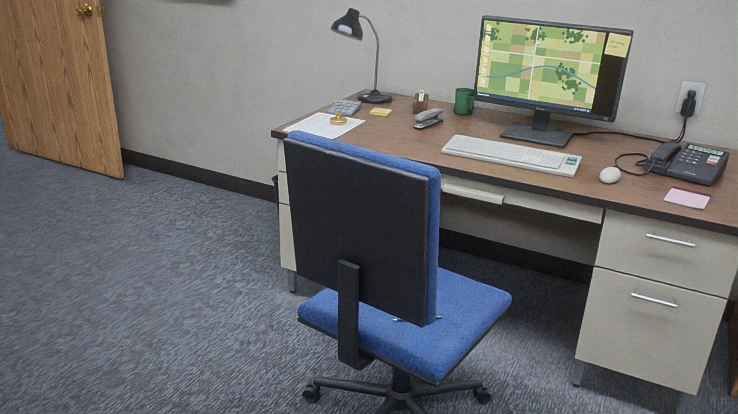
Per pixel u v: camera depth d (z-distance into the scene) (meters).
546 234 2.817
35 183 3.618
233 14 3.165
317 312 1.746
